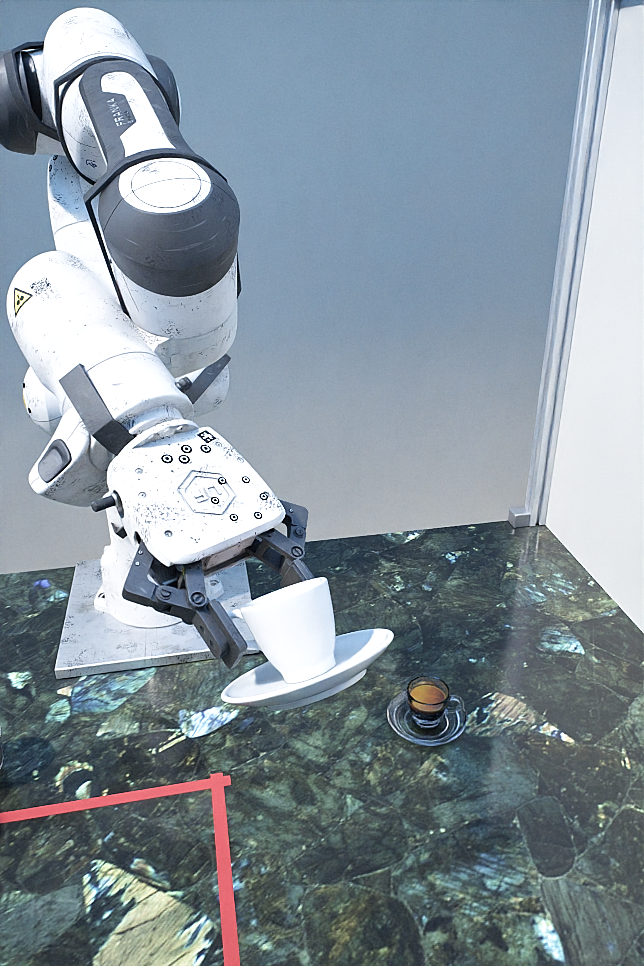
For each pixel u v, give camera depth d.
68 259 0.599
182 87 1.596
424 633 1.055
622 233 1.011
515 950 0.657
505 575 1.185
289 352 1.905
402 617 1.089
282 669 0.485
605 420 1.098
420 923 0.680
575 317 1.155
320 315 1.876
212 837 0.762
